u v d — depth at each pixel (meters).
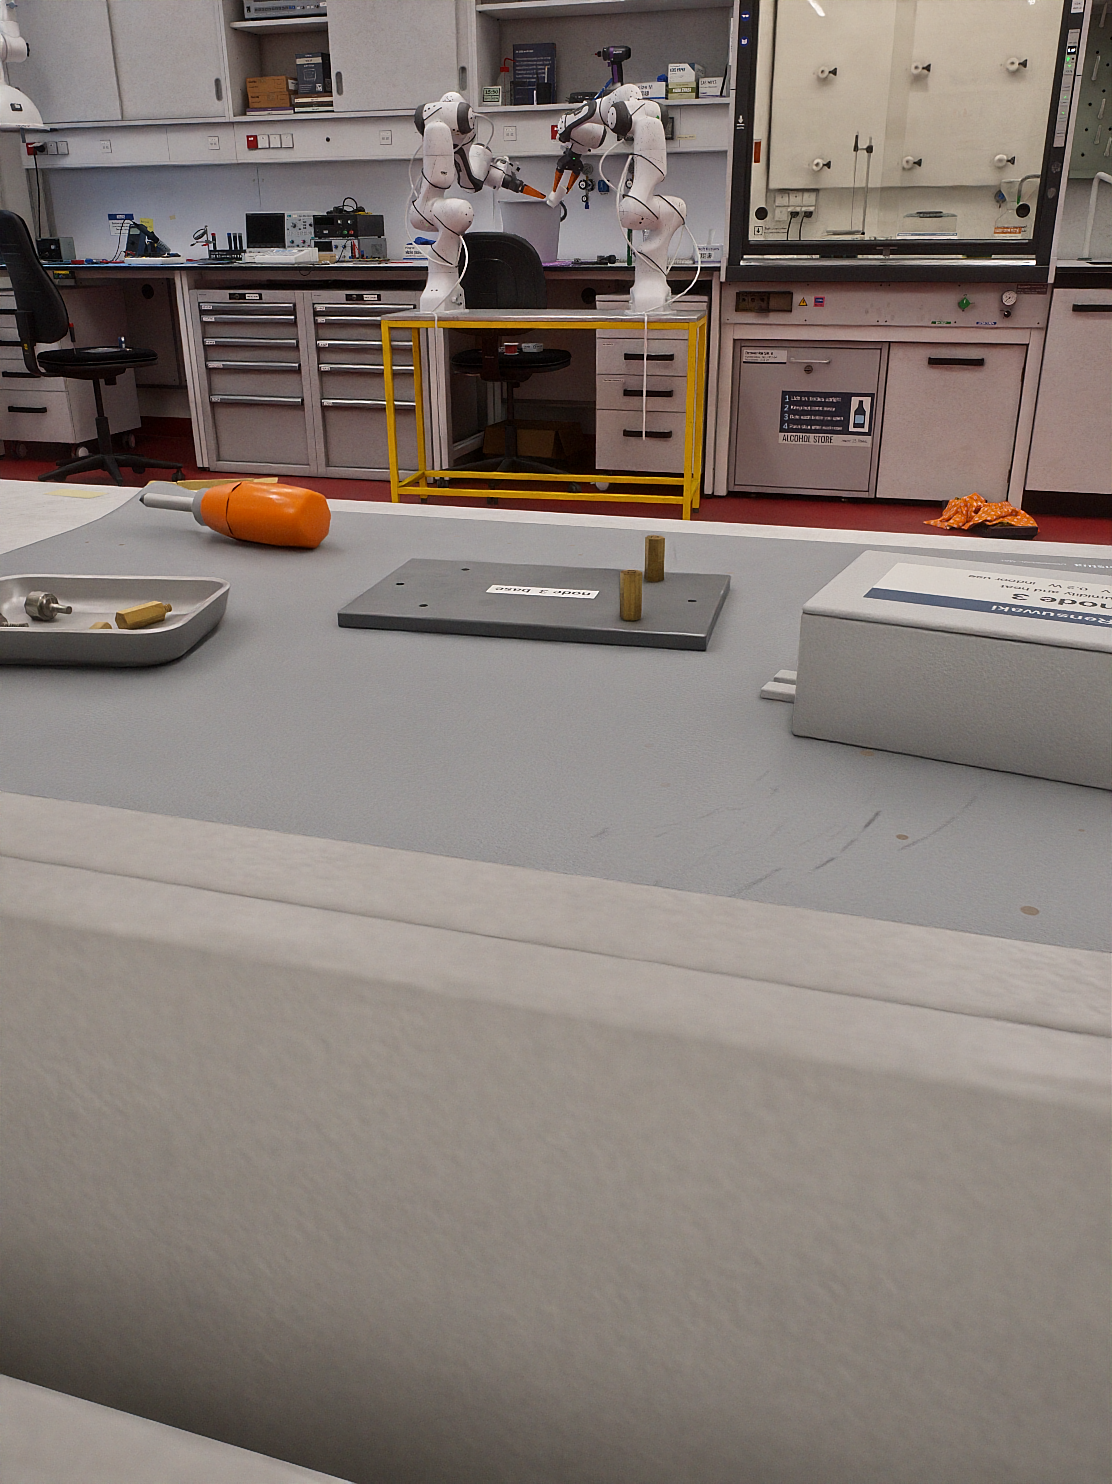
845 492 4.967
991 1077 0.098
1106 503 4.701
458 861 0.131
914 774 0.388
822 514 4.814
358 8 5.309
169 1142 0.130
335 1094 0.120
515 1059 0.111
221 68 5.578
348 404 5.414
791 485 5.019
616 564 0.629
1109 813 0.362
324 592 0.586
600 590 0.560
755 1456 0.121
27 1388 0.072
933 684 0.389
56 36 5.762
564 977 0.110
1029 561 0.627
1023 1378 0.107
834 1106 0.103
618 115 4.231
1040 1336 0.105
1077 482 4.639
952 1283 0.106
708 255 4.890
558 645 0.510
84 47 5.741
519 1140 0.115
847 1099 0.102
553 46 5.291
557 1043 0.109
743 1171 0.108
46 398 5.886
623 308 4.906
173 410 6.680
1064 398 4.546
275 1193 0.128
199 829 0.138
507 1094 0.113
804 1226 0.109
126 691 0.464
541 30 5.396
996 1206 0.102
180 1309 0.140
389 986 0.113
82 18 5.692
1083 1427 0.108
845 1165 0.105
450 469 5.262
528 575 0.584
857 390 4.806
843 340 4.778
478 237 4.678
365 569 0.625
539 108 5.228
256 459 5.689
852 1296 0.110
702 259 4.897
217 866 0.130
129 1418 0.071
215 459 5.727
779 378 4.877
